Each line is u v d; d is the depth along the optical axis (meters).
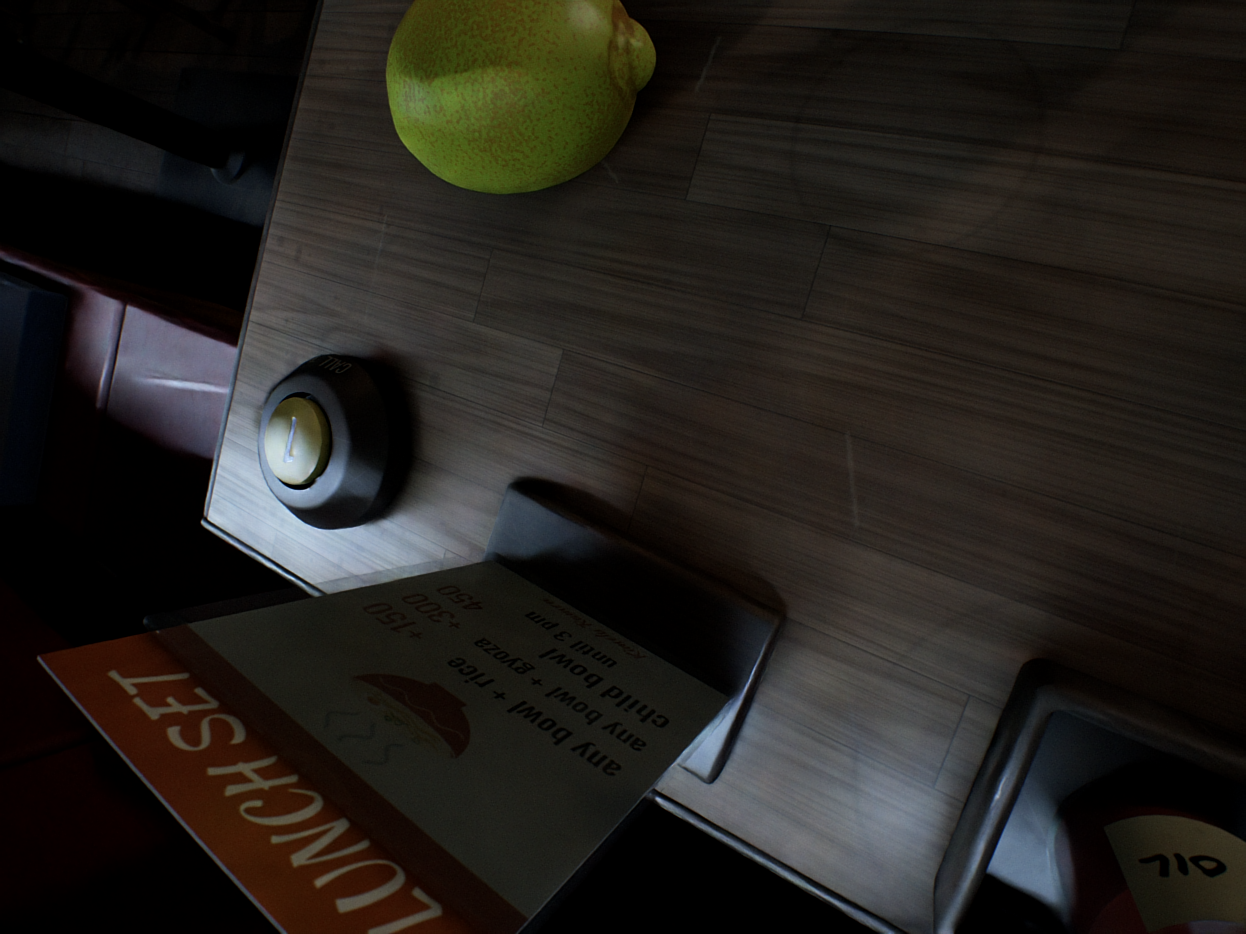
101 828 0.556
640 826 0.540
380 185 0.304
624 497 0.248
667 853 0.529
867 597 0.211
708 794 0.233
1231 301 0.171
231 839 0.105
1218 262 0.172
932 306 0.203
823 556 0.217
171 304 1.076
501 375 0.273
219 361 0.782
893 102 0.208
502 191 0.237
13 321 0.918
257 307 0.341
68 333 0.942
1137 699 0.172
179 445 0.816
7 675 0.696
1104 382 0.184
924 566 0.204
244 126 1.421
